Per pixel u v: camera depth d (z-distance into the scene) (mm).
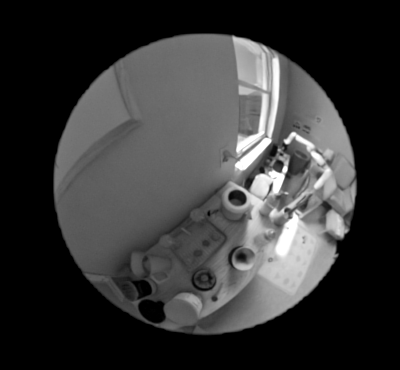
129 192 220
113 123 108
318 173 1201
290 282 475
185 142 274
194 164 353
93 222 148
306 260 576
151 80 108
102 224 176
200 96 209
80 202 106
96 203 148
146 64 71
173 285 265
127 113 118
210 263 334
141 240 342
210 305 190
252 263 246
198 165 372
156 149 222
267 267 752
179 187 360
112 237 217
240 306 466
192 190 430
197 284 258
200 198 519
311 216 973
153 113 164
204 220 476
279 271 656
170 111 188
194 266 326
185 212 486
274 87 539
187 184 385
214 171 476
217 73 178
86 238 126
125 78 64
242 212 354
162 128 202
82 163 86
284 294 386
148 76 97
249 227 418
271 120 875
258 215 449
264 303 403
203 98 219
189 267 324
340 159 550
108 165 147
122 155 164
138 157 197
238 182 872
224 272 297
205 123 282
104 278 189
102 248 186
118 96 82
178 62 104
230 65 170
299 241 814
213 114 280
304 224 947
